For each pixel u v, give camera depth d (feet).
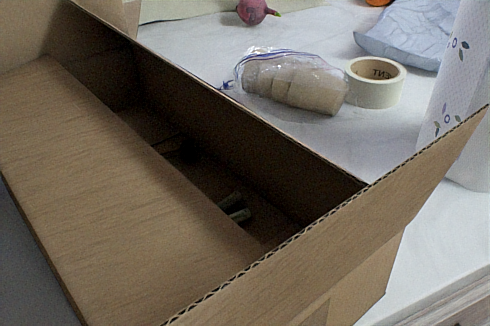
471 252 1.507
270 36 3.099
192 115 1.939
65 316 1.348
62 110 1.537
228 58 2.823
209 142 1.916
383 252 1.134
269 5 3.624
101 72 2.102
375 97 2.226
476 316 1.858
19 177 1.288
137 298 0.933
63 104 1.567
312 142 2.053
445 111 1.700
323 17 3.375
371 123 2.169
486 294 1.743
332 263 0.812
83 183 1.232
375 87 2.191
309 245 0.632
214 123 1.801
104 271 0.996
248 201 1.723
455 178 1.775
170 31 3.228
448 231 1.587
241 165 1.768
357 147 2.012
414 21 2.811
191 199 1.134
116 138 1.373
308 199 1.488
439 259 1.487
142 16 3.298
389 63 2.356
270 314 0.753
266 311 0.718
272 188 1.649
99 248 1.048
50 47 1.897
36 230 1.121
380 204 0.756
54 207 1.174
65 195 1.204
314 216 1.502
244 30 3.204
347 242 0.777
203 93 1.769
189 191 1.158
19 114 1.553
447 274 1.437
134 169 1.250
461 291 1.686
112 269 0.998
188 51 2.929
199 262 0.982
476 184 1.713
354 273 1.046
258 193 1.756
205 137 1.927
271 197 1.684
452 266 1.462
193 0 3.473
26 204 1.198
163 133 2.099
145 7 3.326
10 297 1.408
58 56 1.935
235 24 3.306
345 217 0.662
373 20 3.294
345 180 1.286
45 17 1.831
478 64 1.494
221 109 1.705
